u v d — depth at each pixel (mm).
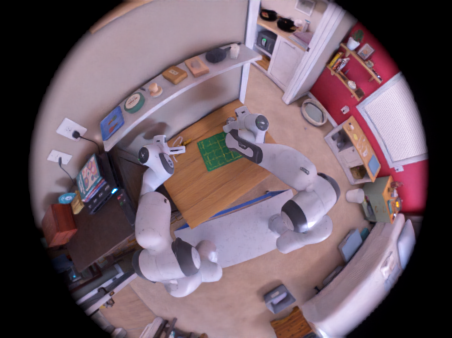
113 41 193
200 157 888
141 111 402
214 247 856
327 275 1359
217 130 920
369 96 903
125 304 1217
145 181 529
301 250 1454
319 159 1659
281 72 1516
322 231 327
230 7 277
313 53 857
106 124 393
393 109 703
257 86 1851
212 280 507
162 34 277
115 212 455
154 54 334
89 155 467
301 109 1742
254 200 1367
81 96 250
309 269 1396
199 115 908
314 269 1392
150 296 1296
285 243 536
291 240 510
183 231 903
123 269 1359
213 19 309
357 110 1190
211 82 675
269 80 1883
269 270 1414
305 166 324
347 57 840
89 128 373
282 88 1815
